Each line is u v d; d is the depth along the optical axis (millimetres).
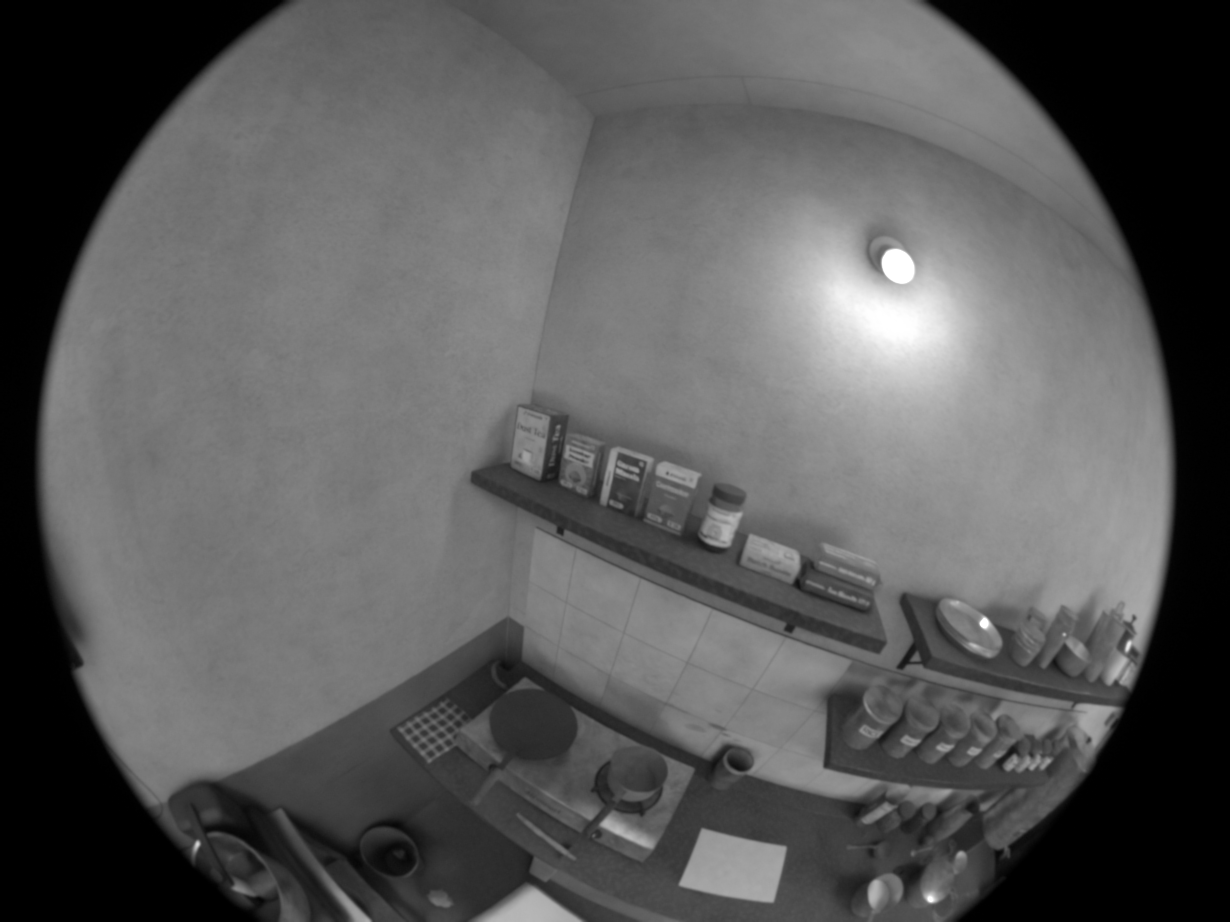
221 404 297
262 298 304
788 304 604
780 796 719
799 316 598
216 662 300
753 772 808
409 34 192
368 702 678
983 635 370
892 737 456
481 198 566
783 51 265
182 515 256
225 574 337
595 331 827
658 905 387
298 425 434
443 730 828
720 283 662
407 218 459
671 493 668
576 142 686
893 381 526
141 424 168
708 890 423
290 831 290
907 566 558
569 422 911
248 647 374
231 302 259
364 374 521
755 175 554
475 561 959
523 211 674
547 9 244
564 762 767
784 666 725
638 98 570
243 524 368
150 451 190
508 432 924
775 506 697
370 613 660
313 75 136
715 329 690
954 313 418
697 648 837
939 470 500
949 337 438
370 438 574
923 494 526
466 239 588
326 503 519
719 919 322
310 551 502
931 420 495
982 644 344
